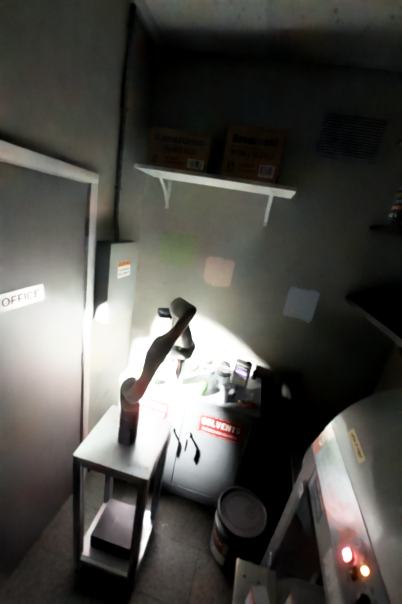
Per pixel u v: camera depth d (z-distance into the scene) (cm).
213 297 188.7
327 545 71.3
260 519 149.5
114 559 135.8
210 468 173.2
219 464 170.5
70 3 89.9
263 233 169.2
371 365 175.6
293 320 179.8
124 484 191.0
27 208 95.2
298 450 149.8
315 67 139.2
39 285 109.0
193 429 167.6
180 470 179.9
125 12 118.1
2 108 77.6
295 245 166.7
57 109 96.7
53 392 134.4
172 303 114.2
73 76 99.8
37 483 137.5
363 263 160.2
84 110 109.8
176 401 164.6
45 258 109.2
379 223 152.4
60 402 142.2
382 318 125.2
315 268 167.6
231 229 173.1
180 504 184.1
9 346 101.4
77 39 97.0
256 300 182.1
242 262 177.3
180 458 176.9
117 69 123.2
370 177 147.3
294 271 171.1
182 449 174.3
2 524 117.9
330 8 103.4
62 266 120.2
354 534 63.9
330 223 158.6
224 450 166.5
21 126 84.9
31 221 98.2
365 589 53.9
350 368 179.5
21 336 106.2
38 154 92.3
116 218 150.2
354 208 153.4
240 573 110.5
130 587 132.2
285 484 185.6
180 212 177.8
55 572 136.6
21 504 128.2
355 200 152.2
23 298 102.5
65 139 104.0
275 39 127.9
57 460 151.5
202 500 183.0
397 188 145.6
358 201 152.0
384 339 169.2
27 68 81.7
